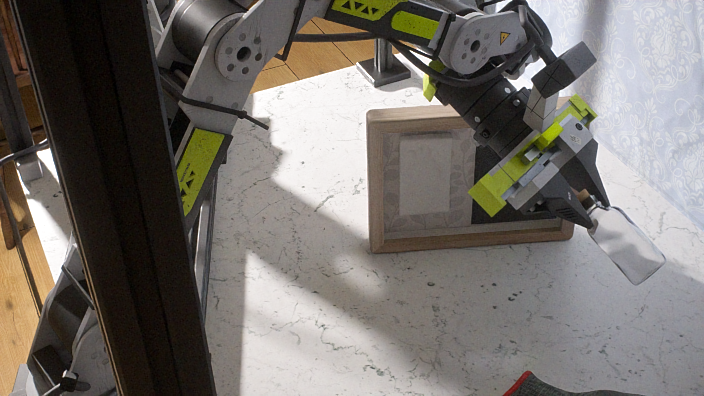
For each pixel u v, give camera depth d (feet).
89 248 0.893
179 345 1.016
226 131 2.437
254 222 3.789
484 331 3.309
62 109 0.800
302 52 10.371
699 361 3.181
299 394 3.118
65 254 3.672
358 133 4.238
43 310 2.626
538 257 3.590
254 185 3.971
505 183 2.883
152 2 3.658
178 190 0.903
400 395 3.104
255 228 3.761
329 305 3.425
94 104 0.835
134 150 0.856
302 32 10.707
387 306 3.414
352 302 3.434
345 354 3.245
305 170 4.041
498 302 3.415
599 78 4.000
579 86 4.150
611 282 3.478
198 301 0.996
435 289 3.474
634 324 3.316
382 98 4.449
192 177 2.423
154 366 1.049
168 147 0.868
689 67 3.478
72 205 0.863
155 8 3.679
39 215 3.857
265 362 3.227
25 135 4.013
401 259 3.601
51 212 3.870
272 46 2.368
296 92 4.507
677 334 3.275
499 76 3.018
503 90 2.989
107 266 0.914
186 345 1.021
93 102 0.834
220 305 3.440
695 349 3.221
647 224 3.718
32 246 8.043
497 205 2.841
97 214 0.875
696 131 3.545
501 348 3.248
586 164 3.040
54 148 0.844
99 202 0.869
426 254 3.619
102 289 0.927
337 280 3.523
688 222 3.721
